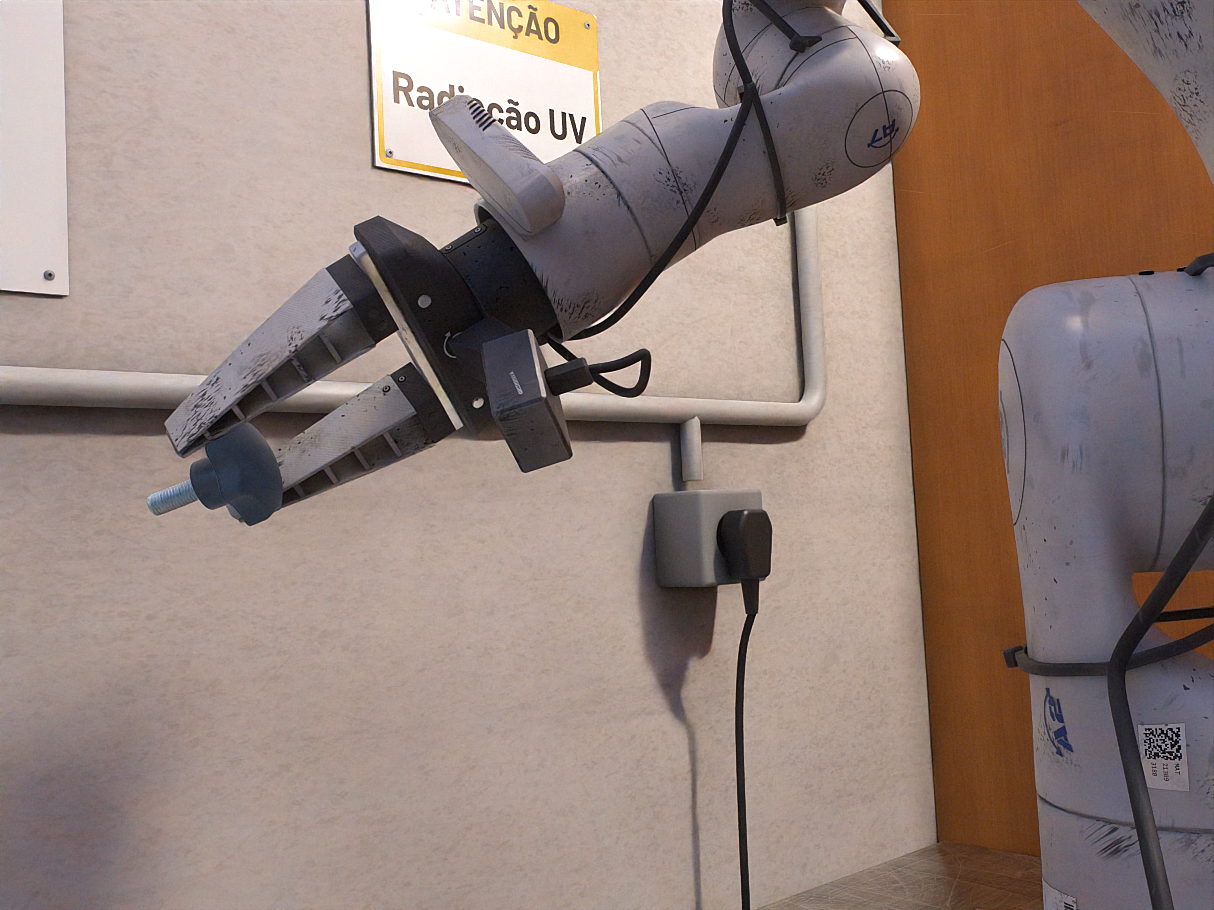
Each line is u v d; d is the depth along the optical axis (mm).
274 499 523
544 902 834
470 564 817
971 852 993
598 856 869
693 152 536
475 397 560
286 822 716
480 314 533
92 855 643
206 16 725
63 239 656
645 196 532
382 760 761
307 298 512
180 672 682
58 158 658
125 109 688
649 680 915
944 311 1133
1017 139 1077
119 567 665
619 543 906
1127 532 342
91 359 664
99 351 667
